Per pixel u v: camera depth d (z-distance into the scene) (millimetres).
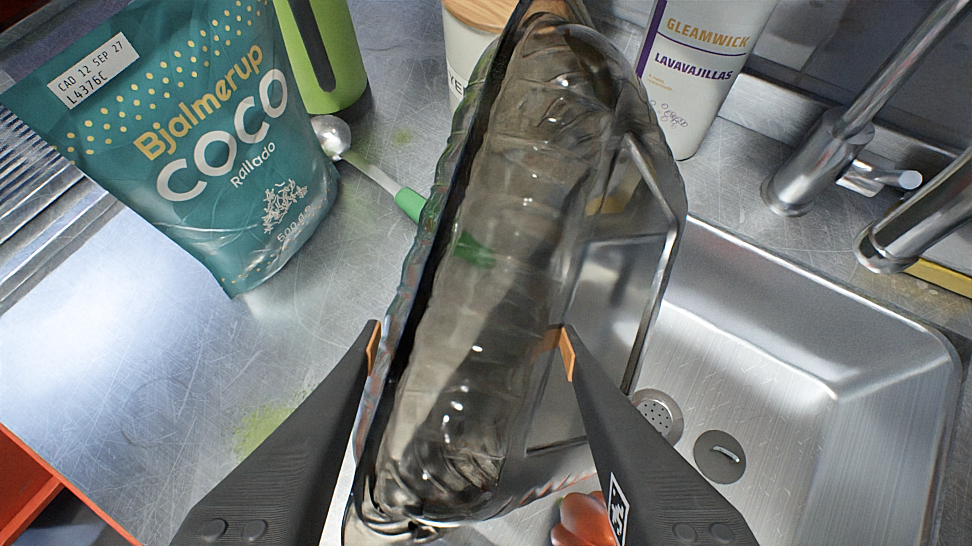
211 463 392
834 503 487
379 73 586
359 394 158
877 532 413
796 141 530
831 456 533
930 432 415
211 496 105
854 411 536
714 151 536
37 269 467
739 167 526
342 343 437
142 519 375
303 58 465
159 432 403
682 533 102
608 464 129
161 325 444
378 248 480
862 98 393
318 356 432
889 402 487
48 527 1171
